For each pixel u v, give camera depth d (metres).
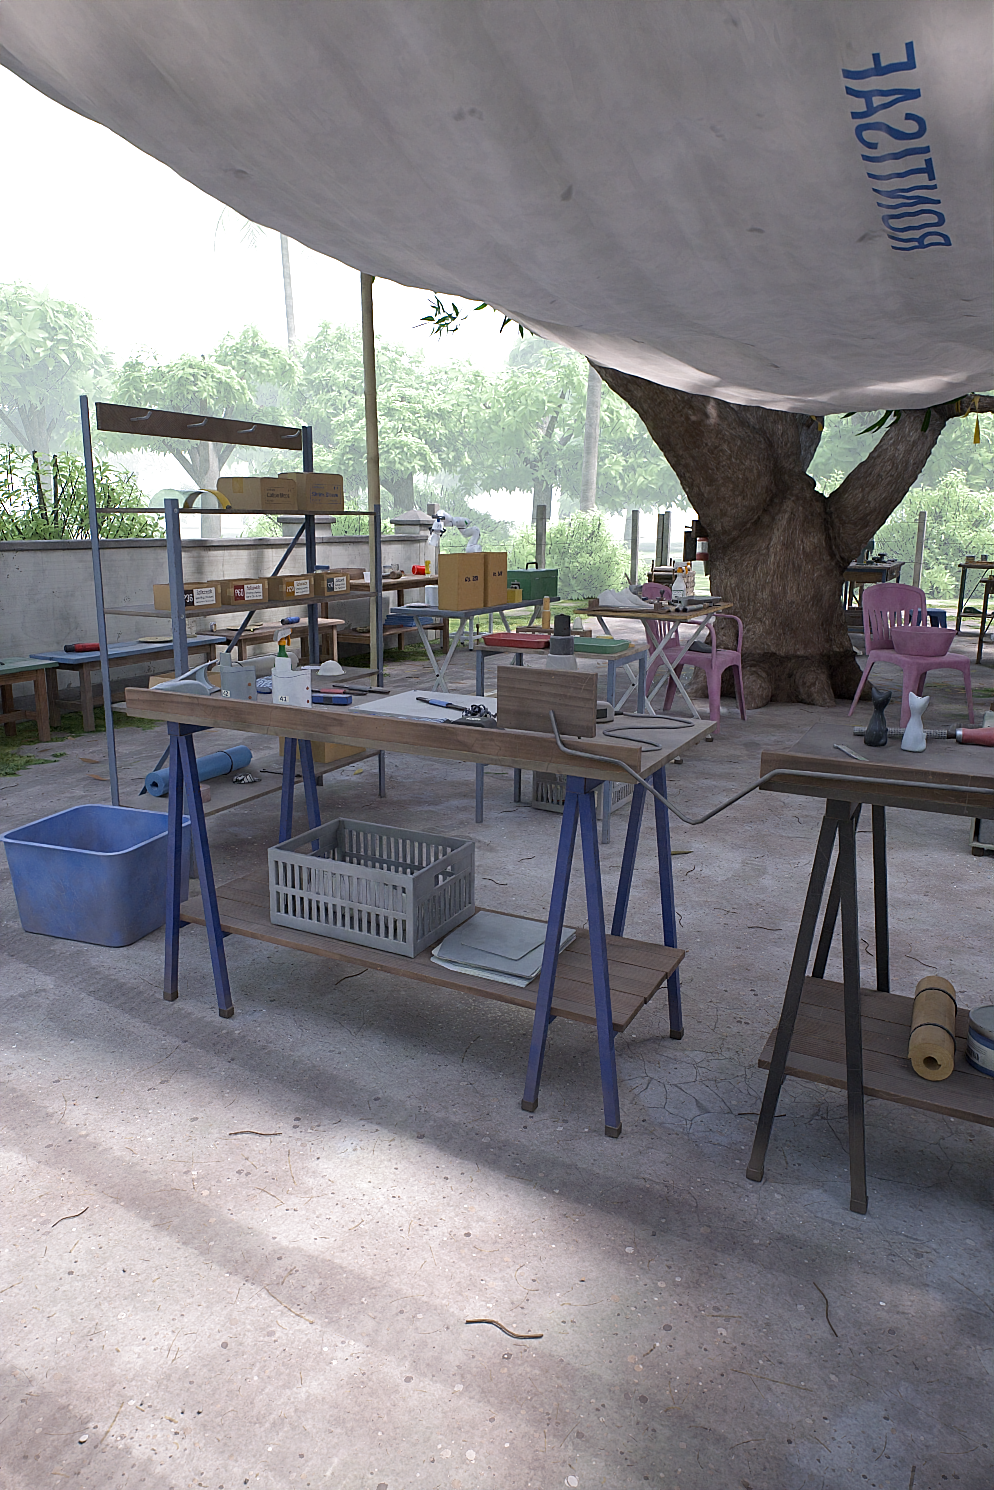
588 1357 1.491
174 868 2.464
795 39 2.065
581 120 2.405
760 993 2.639
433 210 2.789
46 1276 1.640
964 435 21.195
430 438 23.112
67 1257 1.682
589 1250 1.708
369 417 4.903
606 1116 2.014
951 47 1.990
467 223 2.876
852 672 6.949
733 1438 1.361
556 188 2.646
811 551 6.703
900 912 3.195
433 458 22.295
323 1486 1.289
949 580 16.293
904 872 3.560
